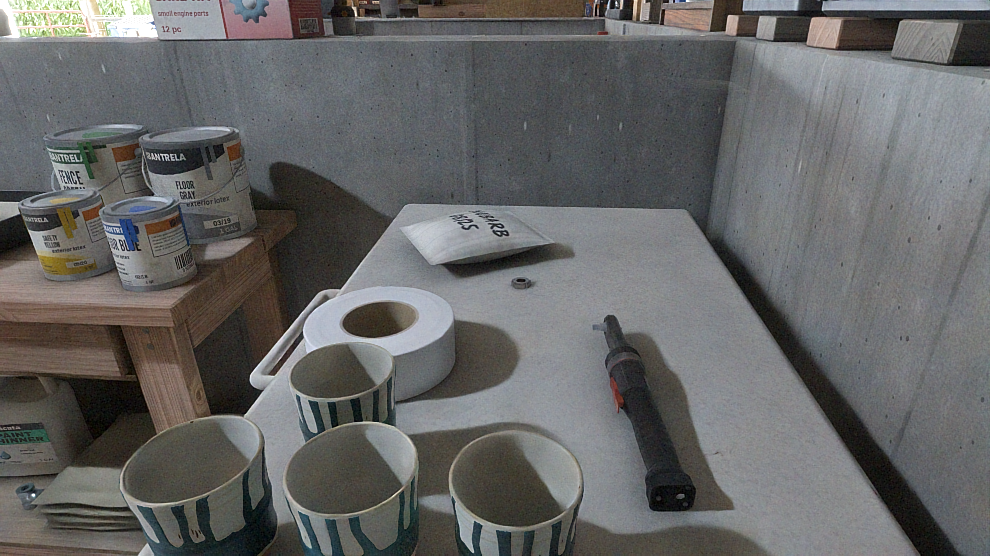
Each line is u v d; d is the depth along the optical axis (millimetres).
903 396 536
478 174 1208
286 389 578
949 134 485
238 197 1097
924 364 508
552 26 3797
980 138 450
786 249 807
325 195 1257
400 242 944
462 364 617
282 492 454
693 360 621
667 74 1093
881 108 586
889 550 402
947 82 491
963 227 466
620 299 753
